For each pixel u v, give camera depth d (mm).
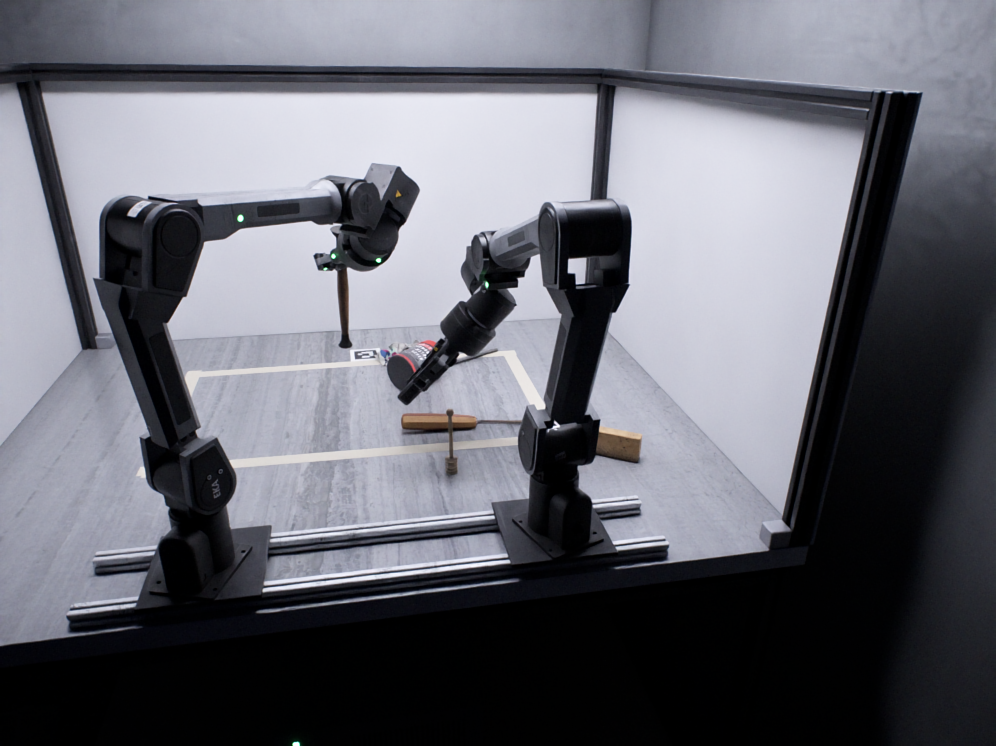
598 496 1074
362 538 961
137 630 820
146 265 682
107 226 708
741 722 1118
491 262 988
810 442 906
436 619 914
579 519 900
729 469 1148
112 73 1366
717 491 1090
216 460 802
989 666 838
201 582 827
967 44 803
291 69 1416
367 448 1194
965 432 846
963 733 883
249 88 1442
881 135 749
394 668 1466
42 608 846
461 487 1091
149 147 1451
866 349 998
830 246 887
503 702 1560
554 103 1569
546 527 926
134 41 1405
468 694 1409
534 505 925
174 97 1423
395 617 898
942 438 880
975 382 827
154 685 1589
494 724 1508
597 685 1605
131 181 1470
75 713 1790
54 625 822
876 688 1031
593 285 779
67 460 1147
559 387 819
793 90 889
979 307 814
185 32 1416
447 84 1511
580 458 895
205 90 1428
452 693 1411
